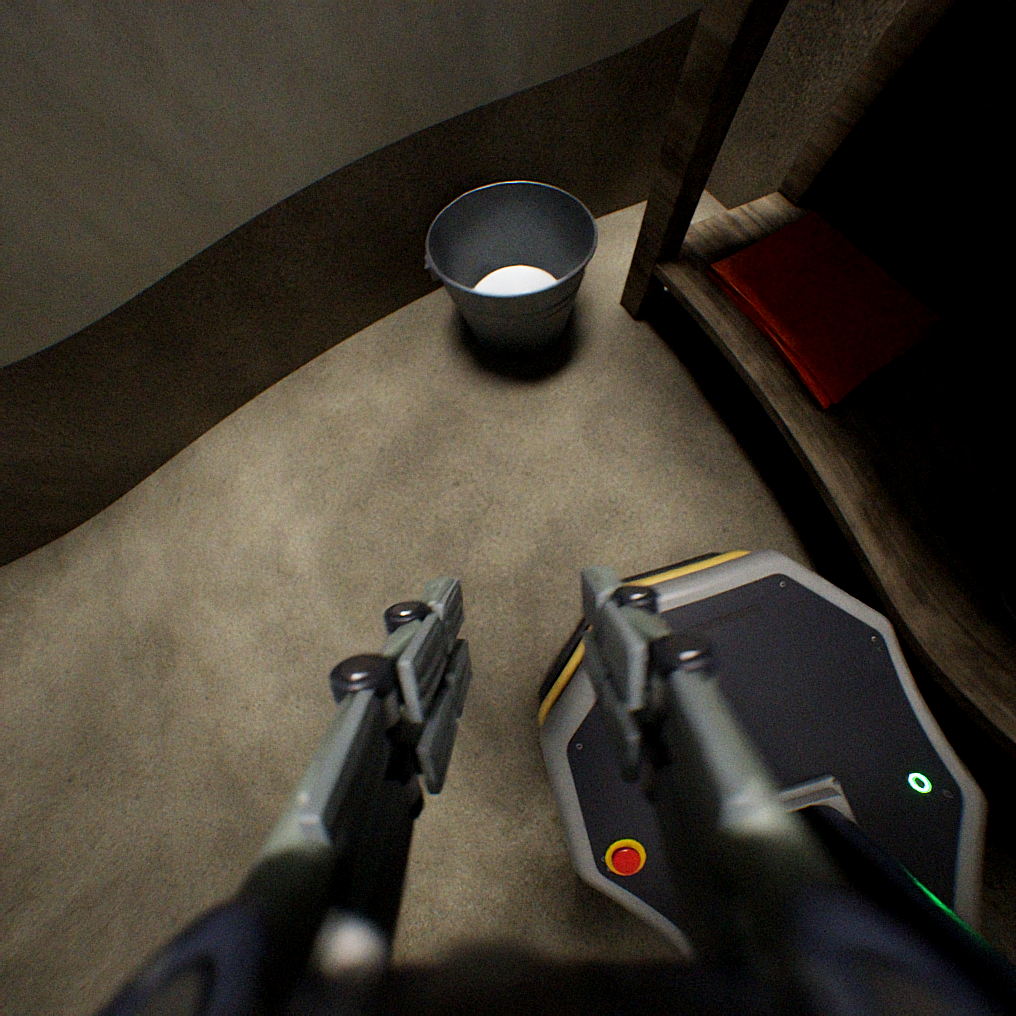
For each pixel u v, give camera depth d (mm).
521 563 652
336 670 73
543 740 364
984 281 469
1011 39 405
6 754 653
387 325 793
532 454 695
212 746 618
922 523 435
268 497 729
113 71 305
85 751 638
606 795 333
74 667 684
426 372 755
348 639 649
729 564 390
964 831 293
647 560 633
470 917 509
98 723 649
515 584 645
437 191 576
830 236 531
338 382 772
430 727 90
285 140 393
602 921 490
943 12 390
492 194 571
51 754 643
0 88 298
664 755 70
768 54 553
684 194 438
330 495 715
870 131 495
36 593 739
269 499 727
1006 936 457
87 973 552
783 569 369
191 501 748
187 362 600
